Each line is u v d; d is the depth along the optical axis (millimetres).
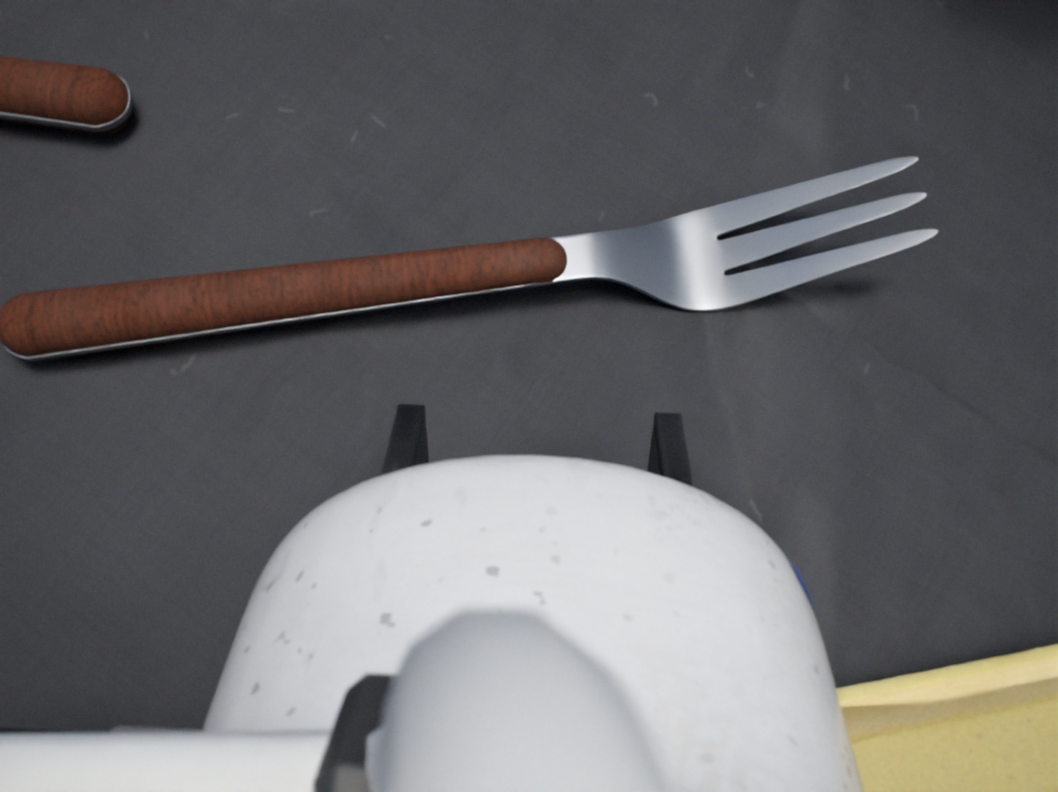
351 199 208
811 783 81
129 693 178
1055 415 200
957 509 194
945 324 205
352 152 211
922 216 212
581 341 201
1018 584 190
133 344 188
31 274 200
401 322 200
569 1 222
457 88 216
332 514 108
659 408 197
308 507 189
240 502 188
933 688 167
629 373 199
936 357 203
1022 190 214
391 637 87
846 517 193
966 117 219
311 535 106
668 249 204
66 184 206
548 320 202
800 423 198
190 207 206
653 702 81
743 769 78
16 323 182
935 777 175
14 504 187
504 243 189
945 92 221
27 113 199
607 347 201
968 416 199
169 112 212
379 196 208
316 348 197
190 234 204
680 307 201
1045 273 209
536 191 210
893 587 189
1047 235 212
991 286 208
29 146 209
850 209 192
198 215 206
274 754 54
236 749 54
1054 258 210
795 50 222
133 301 184
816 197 195
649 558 95
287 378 195
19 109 199
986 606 189
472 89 216
